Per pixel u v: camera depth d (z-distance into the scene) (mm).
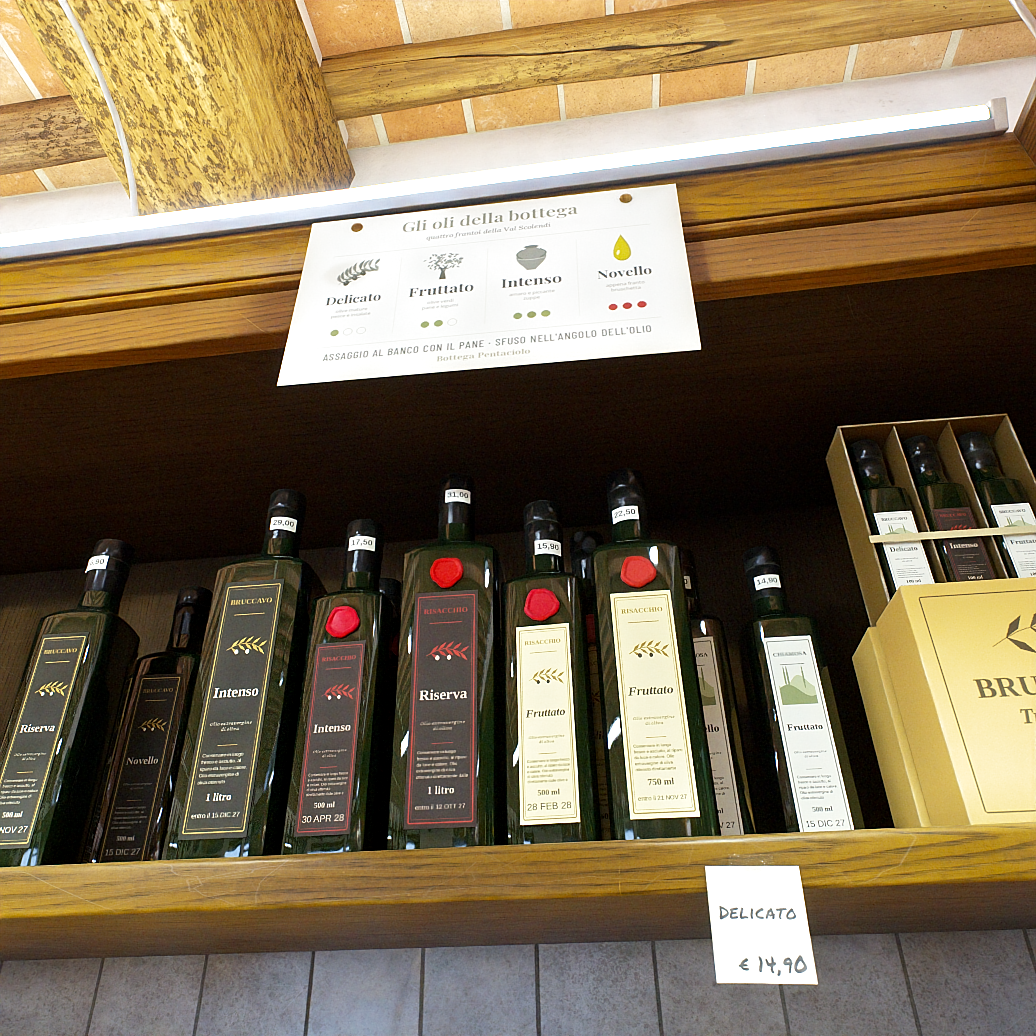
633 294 587
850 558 878
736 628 854
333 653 590
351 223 674
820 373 725
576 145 1342
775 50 1229
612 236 623
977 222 621
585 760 523
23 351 692
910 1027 658
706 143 664
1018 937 679
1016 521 615
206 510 899
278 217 697
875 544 622
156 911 479
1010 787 476
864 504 640
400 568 947
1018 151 639
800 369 720
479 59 1234
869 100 1302
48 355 685
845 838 450
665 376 725
